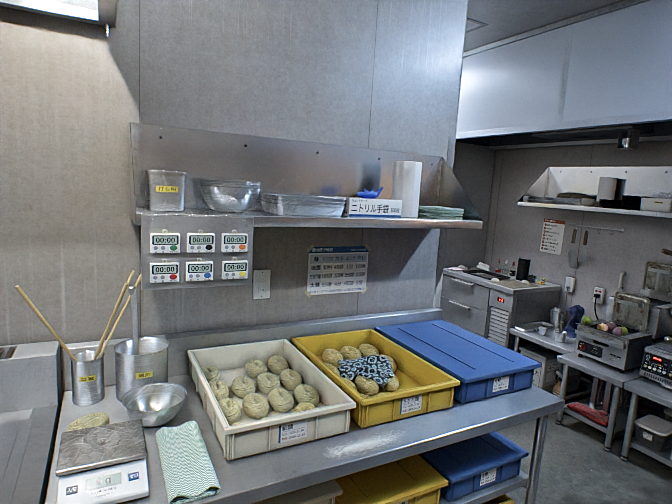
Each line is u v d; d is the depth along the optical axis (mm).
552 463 2547
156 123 1497
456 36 2033
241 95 1616
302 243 1827
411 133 1999
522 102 3109
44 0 1260
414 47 1935
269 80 1656
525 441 2765
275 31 1638
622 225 3300
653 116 2358
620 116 2512
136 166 1487
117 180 1468
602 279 3442
